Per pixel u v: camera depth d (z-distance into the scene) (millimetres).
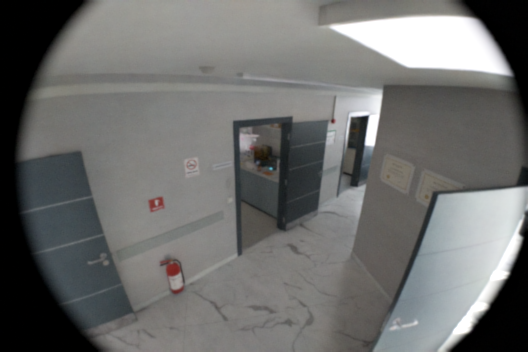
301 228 4071
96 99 1604
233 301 2552
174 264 2401
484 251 1221
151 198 2156
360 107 4962
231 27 526
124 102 1761
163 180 2200
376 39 451
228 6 386
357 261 3220
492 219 1123
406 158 2281
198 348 1972
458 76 1088
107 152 1768
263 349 2008
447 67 685
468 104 1584
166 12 404
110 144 1770
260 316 2373
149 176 2087
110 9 350
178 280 2430
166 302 2462
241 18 457
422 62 660
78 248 1640
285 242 3672
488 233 1162
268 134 4723
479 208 1069
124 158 1882
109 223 1914
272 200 4181
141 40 628
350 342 2075
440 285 1262
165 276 2494
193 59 1072
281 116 3183
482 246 1196
